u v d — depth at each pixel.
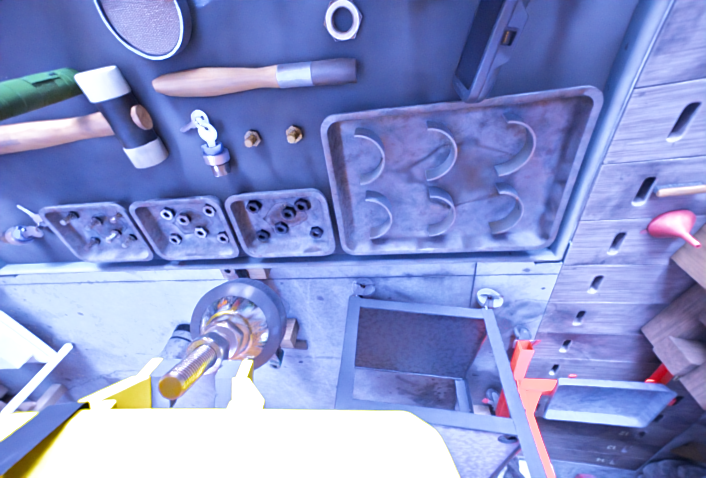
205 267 0.510
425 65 0.315
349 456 0.102
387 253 0.432
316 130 0.368
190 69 0.343
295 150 0.387
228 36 0.319
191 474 0.093
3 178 0.466
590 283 1.527
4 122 0.410
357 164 0.385
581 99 0.306
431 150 0.363
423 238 0.433
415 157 0.371
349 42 0.310
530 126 0.335
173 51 0.315
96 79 0.324
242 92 0.351
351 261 0.469
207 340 0.166
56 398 2.905
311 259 0.483
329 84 0.319
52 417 0.109
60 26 0.334
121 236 0.507
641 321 1.643
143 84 0.359
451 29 0.295
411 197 0.404
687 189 1.163
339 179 0.387
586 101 0.301
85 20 0.327
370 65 0.320
